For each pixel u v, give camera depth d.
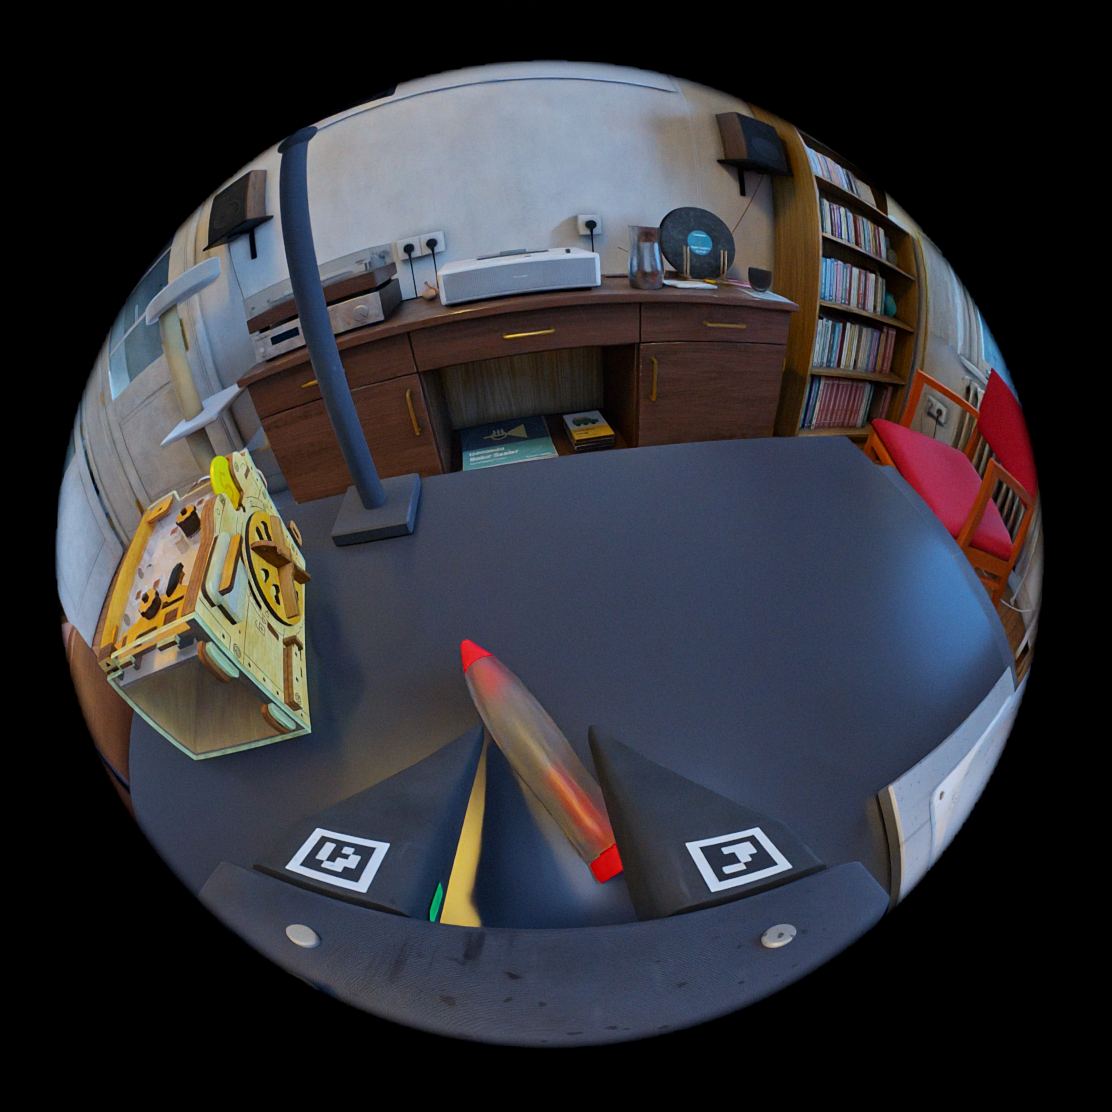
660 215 1.198
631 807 0.095
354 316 0.951
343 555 0.274
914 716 0.149
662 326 1.081
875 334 1.323
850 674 0.177
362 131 0.720
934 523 0.252
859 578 0.221
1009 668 0.123
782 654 0.193
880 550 0.235
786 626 0.205
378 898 0.052
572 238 1.253
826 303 1.185
